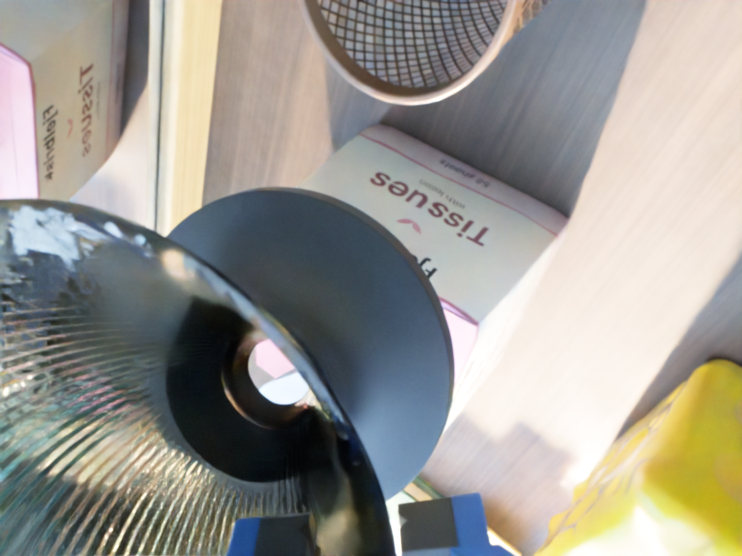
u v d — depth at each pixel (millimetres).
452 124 367
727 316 347
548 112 335
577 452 460
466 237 350
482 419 492
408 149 379
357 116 397
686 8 279
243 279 184
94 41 298
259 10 390
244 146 460
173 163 388
